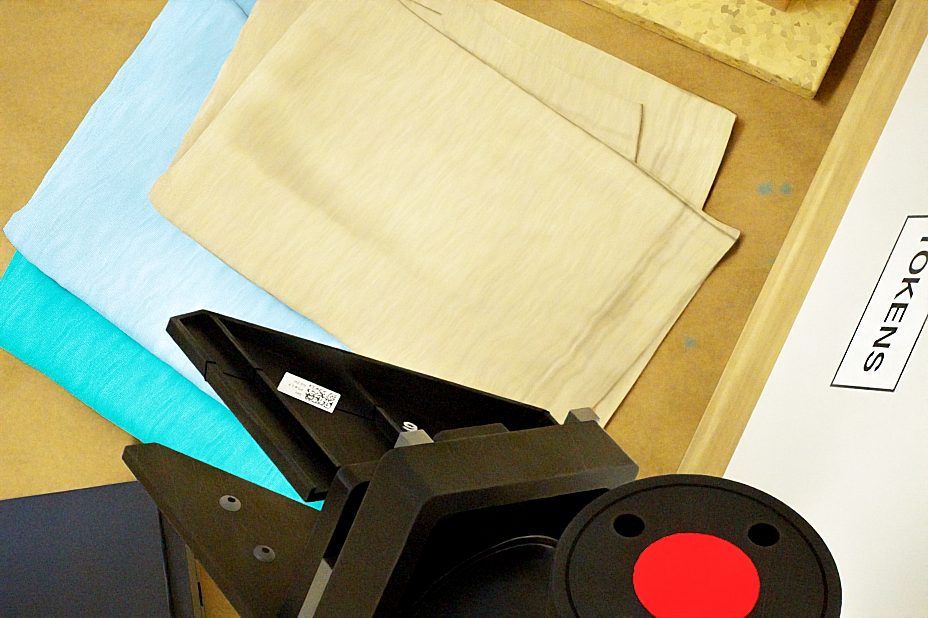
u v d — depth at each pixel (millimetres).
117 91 722
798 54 725
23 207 709
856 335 676
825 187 711
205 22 723
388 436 588
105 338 712
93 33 744
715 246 721
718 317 723
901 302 664
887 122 719
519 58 734
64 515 688
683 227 721
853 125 714
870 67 720
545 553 563
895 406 642
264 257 698
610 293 715
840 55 737
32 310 712
